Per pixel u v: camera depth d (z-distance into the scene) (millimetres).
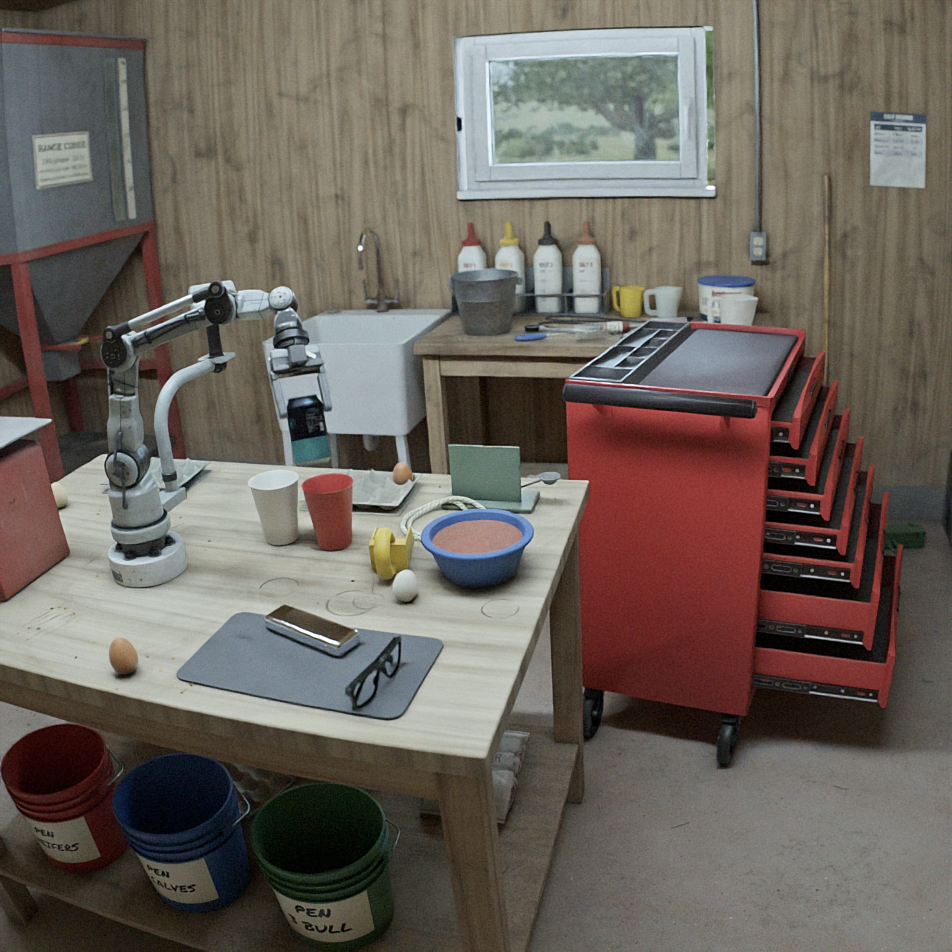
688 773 2082
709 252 3255
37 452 1408
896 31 2864
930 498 3382
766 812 1919
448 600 1347
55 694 1116
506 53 3157
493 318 2983
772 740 2183
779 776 2041
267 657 1179
